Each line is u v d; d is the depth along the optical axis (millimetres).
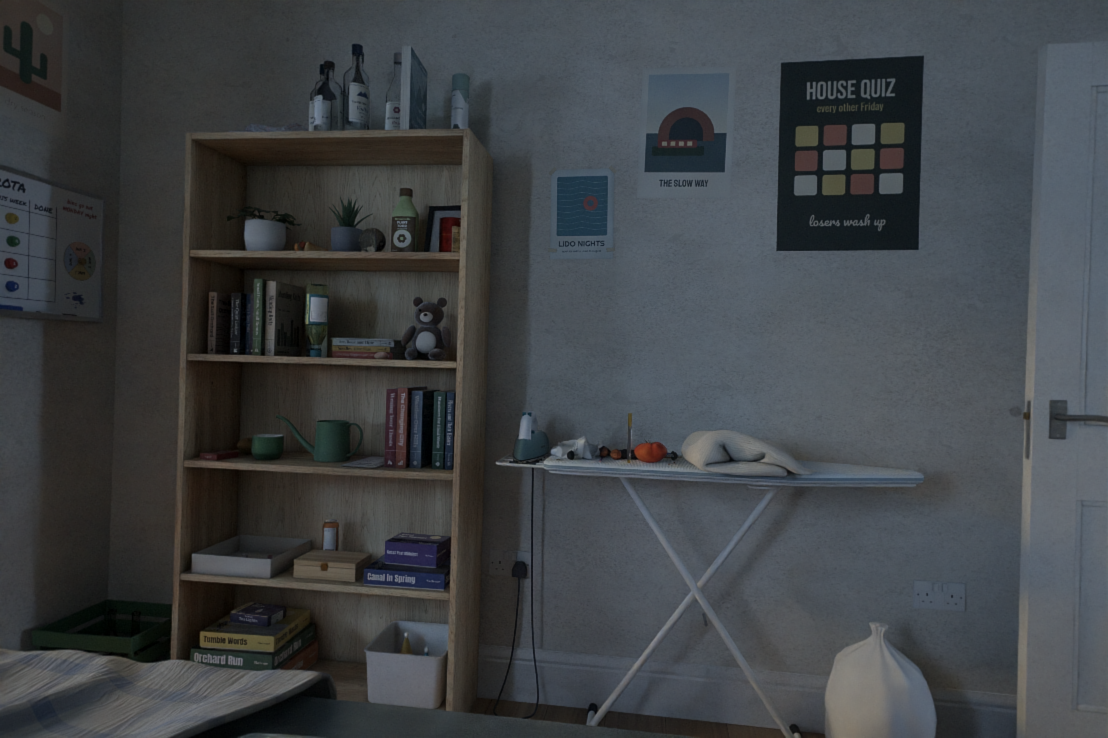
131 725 685
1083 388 1889
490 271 2361
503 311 2355
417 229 2230
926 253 2162
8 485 2162
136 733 660
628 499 2294
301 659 2295
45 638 2209
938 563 2157
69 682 766
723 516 2249
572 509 2320
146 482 2546
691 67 2263
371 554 2255
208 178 2254
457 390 2046
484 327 2284
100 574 2529
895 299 2174
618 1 2299
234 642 2174
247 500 2459
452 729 703
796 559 2217
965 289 2146
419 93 2171
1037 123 1933
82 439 2430
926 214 2162
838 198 2198
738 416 2243
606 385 2304
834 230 2199
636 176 2290
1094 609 1895
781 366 2224
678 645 2270
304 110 2458
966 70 2146
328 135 2104
